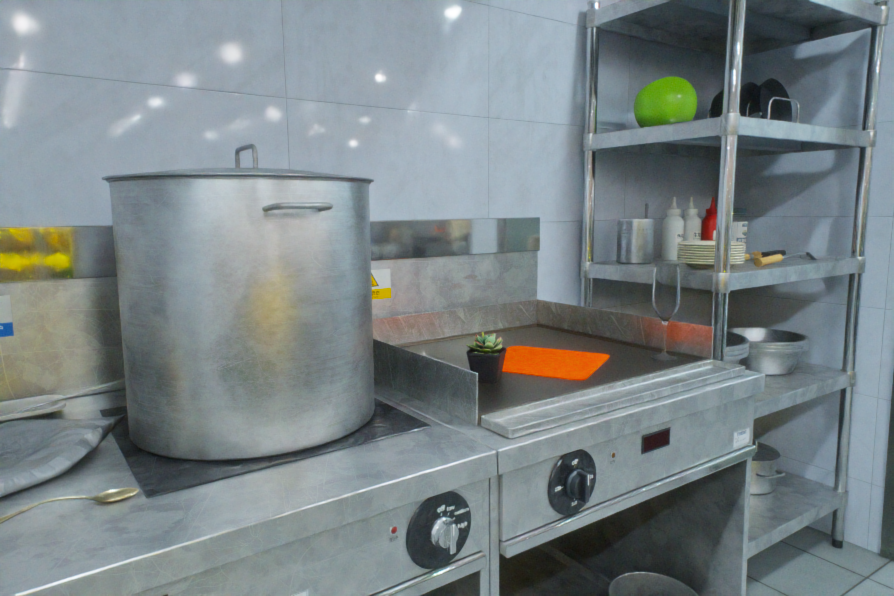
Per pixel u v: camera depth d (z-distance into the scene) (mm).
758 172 2405
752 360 2098
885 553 2163
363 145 1591
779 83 2093
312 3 1480
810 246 2276
